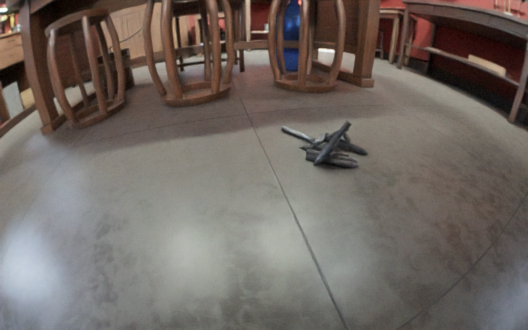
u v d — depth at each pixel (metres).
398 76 1.417
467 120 0.711
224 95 0.758
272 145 0.459
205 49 0.813
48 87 0.539
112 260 0.214
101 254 0.217
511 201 0.286
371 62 0.897
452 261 0.210
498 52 1.030
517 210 0.260
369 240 0.258
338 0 0.606
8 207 0.233
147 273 0.209
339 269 0.226
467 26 1.079
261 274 0.223
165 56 0.546
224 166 0.394
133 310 0.166
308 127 0.538
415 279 0.201
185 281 0.208
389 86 1.041
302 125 0.547
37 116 0.928
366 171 0.385
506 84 1.060
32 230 0.212
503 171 0.384
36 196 0.285
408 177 0.369
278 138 0.486
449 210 0.290
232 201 0.319
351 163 0.386
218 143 0.466
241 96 0.759
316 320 0.177
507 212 0.262
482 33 1.037
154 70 0.659
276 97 0.747
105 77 0.907
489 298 0.147
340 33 0.674
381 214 0.295
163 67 1.689
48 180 0.336
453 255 0.218
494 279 0.166
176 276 0.212
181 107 0.680
